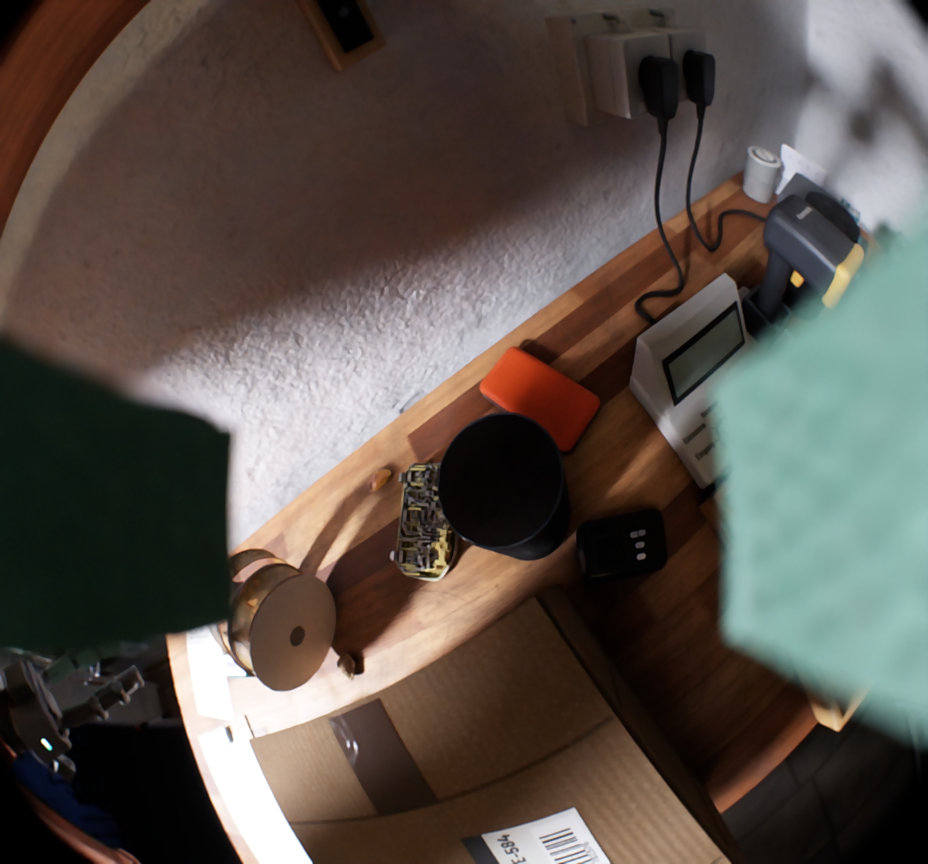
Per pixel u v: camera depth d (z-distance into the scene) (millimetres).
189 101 131
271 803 225
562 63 240
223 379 310
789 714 135
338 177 251
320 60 169
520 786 103
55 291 125
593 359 393
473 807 102
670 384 287
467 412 420
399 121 241
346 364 399
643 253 436
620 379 370
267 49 139
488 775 111
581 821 82
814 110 382
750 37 240
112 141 104
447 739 127
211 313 259
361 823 104
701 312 273
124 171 128
